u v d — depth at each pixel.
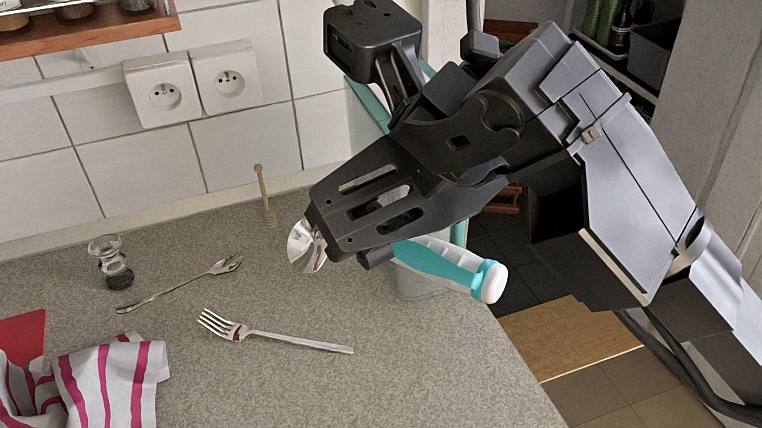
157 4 0.712
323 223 0.331
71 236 0.889
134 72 0.745
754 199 1.301
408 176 0.353
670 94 1.493
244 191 0.950
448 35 0.900
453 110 0.294
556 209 0.279
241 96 0.812
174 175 0.895
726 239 1.402
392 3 0.360
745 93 1.305
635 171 0.258
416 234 0.342
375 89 0.693
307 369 0.712
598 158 0.250
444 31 0.893
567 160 0.251
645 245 0.250
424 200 0.351
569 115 0.252
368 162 0.348
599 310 0.271
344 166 0.343
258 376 0.708
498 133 0.258
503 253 2.126
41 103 0.766
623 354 1.784
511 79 0.243
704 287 0.264
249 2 0.781
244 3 0.779
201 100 0.798
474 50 0.304
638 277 0.245
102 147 0.830
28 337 0.762
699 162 1.461
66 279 0.842
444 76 0.299
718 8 1.299
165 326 0.771
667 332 0.306
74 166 0.833
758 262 1.345
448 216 0.353
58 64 0.745
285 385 0.697
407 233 0.341
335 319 0.769
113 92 0.790
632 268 0.244
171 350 0.742
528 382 0.687
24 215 0.851
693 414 1.628
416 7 0.875
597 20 1.854
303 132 0.928
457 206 0.357
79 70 0.758
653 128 1.580
